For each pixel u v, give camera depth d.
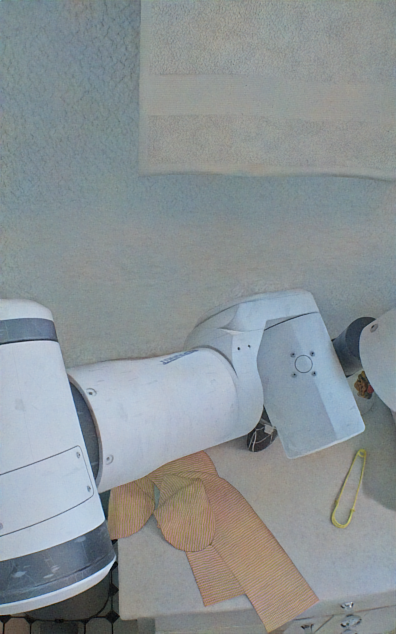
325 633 0.861
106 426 0.287
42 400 0.236
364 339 0.332
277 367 0.416
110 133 0.564
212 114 0.461
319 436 0.399
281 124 0.469
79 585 0.221
